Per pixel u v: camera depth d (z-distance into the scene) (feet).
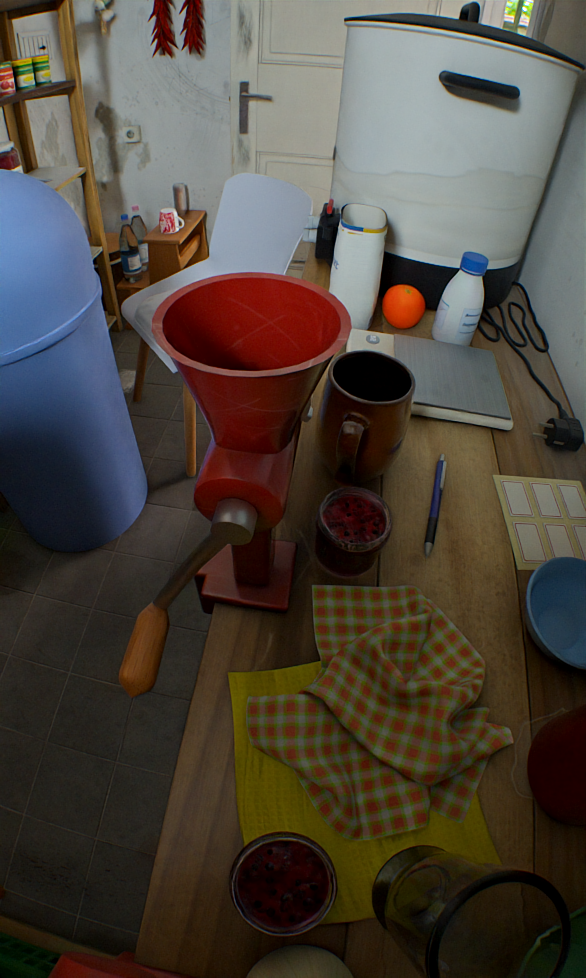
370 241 1.835
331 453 1.487
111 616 4.179
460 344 2.154
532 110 1.576
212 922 0.793
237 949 0.756
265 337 0.864
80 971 0.293
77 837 2.928
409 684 1.027
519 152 1.734
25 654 3.853
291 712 1.024
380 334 2.124
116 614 4.203
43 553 4.541
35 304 2.651
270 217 4.630
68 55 3.887
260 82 4.865
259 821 0.948
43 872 2.707
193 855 0.891
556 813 0.898
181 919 0.792
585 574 1.286
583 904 0.791
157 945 0.747
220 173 6.222
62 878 2.702
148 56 4.888
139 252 6.333
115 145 5.949
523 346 2.250
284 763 0.997
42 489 3.757
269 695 1.149
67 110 5.458
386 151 1.892
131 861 2.864
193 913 0.803
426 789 0.969
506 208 1.965
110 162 6.169
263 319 0.846
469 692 1.022
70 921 2.495
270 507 0.848
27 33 4.008
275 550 1.391
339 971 0.644
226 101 5.363
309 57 4.589
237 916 0.806
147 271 6.834
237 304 0.825
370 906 0.824
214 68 5.003
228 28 4.559
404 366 1.416
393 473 1.658
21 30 3.917
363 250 1.870
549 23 2.044
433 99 1.611
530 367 2.117
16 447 3.333
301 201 4.169
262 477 0.818
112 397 3.814
